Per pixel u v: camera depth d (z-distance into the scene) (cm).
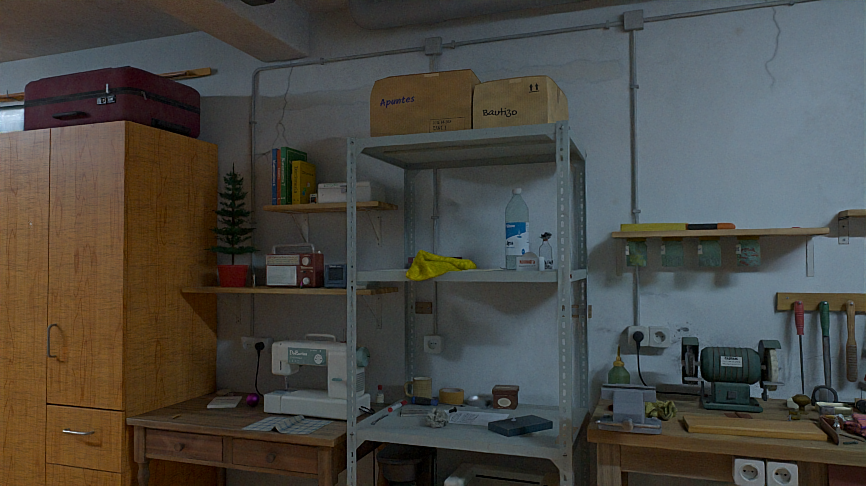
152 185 255.2
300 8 273.6
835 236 210.2
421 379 251.4
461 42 255.2
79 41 315.5
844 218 203.3
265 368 284.3
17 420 257.4
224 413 244.7
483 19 254.0
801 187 214.0
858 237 208.0
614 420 165.5
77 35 307.1
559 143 185.6
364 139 207.6
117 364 240.3
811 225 212.7
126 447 240.7
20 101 341.9
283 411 240.1
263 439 220.5
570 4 242.3
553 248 241.9
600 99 237.5
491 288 249.8
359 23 260.4
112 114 252.8
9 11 277.5
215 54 298.6
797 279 213.6
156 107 262.3
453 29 258.3
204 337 283.4
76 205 249.7
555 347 240.6
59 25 294.1
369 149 225.9
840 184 210.1
